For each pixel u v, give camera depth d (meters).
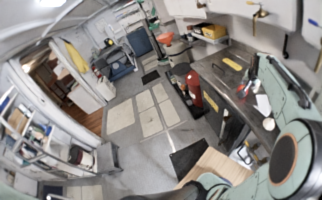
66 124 1.159
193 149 1.193
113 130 1.883
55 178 1.192
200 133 1.295
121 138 1.701
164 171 1.134
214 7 0.458
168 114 1.686
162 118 1.678
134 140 1.591
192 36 1.196
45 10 0.494
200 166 0.502
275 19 0.187
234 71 0.622
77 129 1.318
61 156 1.122
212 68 0.721
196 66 0.813
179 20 1.576
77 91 2.108
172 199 0.086
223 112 0.737
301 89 0.052
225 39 0.823
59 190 1.211
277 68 0.095
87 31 2.811
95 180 1.280
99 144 1.613
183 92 1.615
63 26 1.357
